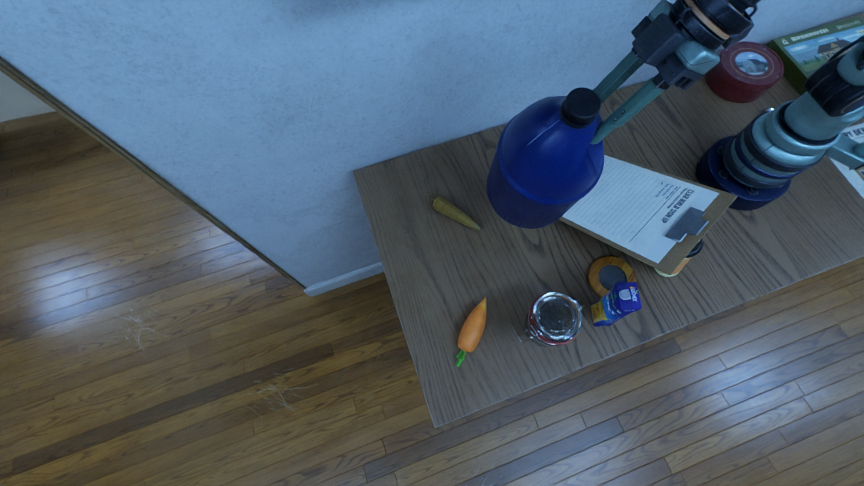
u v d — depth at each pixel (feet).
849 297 5.126
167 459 4.428
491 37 2.385
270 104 2.245
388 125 2.765
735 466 4.379
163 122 2.107
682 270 2.670
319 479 4.339
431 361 2.443
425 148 3.077
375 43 2.134
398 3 1.975
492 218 2.832
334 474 4.357
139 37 1.703
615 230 2.499
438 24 2.169
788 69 3.296
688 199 2.482
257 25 1.826
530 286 2.631
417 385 4.720
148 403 4.657
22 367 4.831
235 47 1.881
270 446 4.470
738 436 4.495
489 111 3.035
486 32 2.338
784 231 2.781
